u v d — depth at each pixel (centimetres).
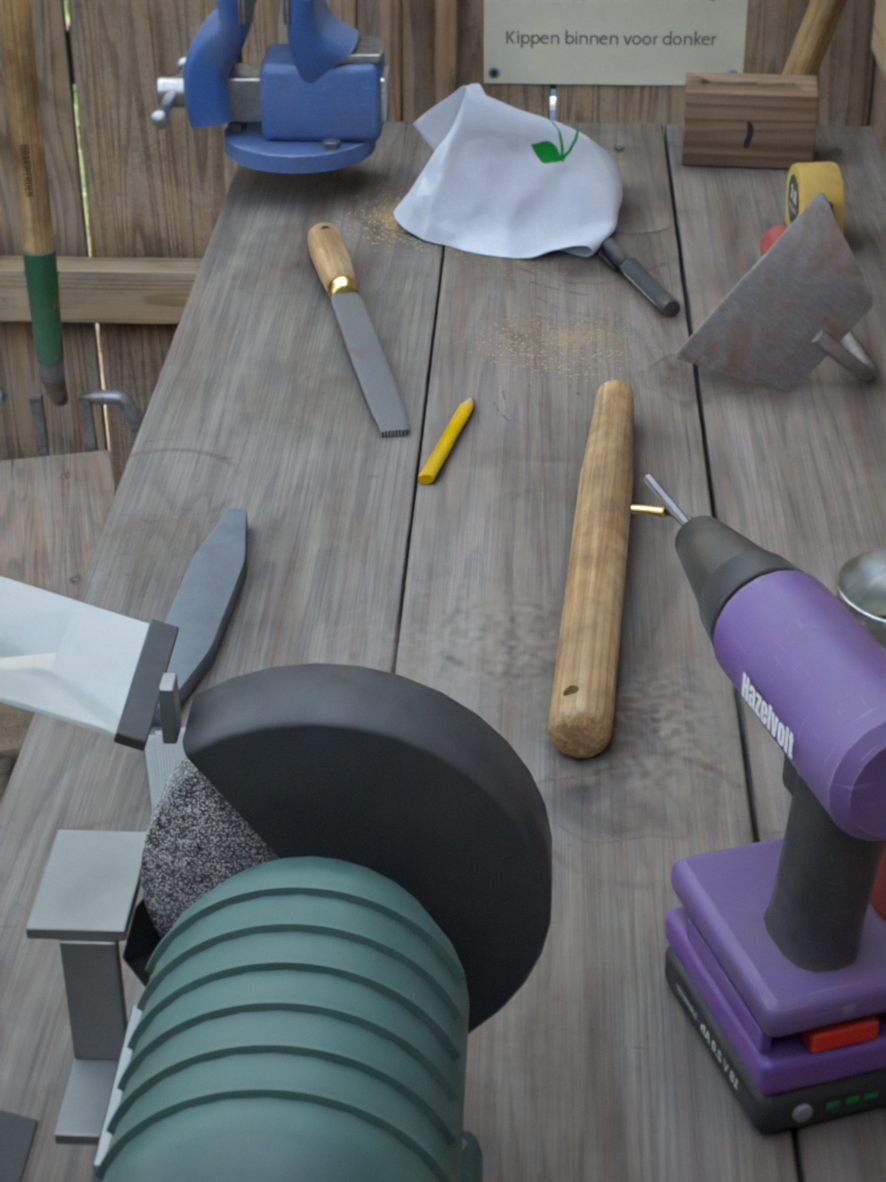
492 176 177.2
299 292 170.7
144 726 78.9
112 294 255.9
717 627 89.2
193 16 242.5
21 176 239.7
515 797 82.0
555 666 123.6
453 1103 72.5
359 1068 68.9
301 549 135.4
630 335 163.2
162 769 114.0
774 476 143.5
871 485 142.3
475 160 176.7
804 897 87.8
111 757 116.1
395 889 78.0
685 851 108.8
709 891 94.3
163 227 256.0
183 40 244.0
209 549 132.6
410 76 244.9
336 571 133.0
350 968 72.3
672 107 245.4
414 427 150.1
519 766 84.1
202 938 75.2
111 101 248.1
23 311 257.6
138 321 257.6
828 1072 90.5
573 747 114.7
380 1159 66.5
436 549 135.3
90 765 115.5
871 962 90.2
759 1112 90.9
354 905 75.5
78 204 254.9
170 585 131.7
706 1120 92.7
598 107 245.8
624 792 113.1
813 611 86.0
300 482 143.1
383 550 135.3
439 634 126.7
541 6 239.9
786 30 240.2
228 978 72.3
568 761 115.5
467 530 137.4
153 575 132.7
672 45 241.5
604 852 108.7
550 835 86.0
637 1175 90.0
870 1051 90.6
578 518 133.0
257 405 153.2
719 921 92.7
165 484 143.0
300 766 80.8
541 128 178.4
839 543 135.7
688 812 111.6
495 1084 94.6
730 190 189.8
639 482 142.8
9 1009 99.0
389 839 82.4
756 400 153.4
